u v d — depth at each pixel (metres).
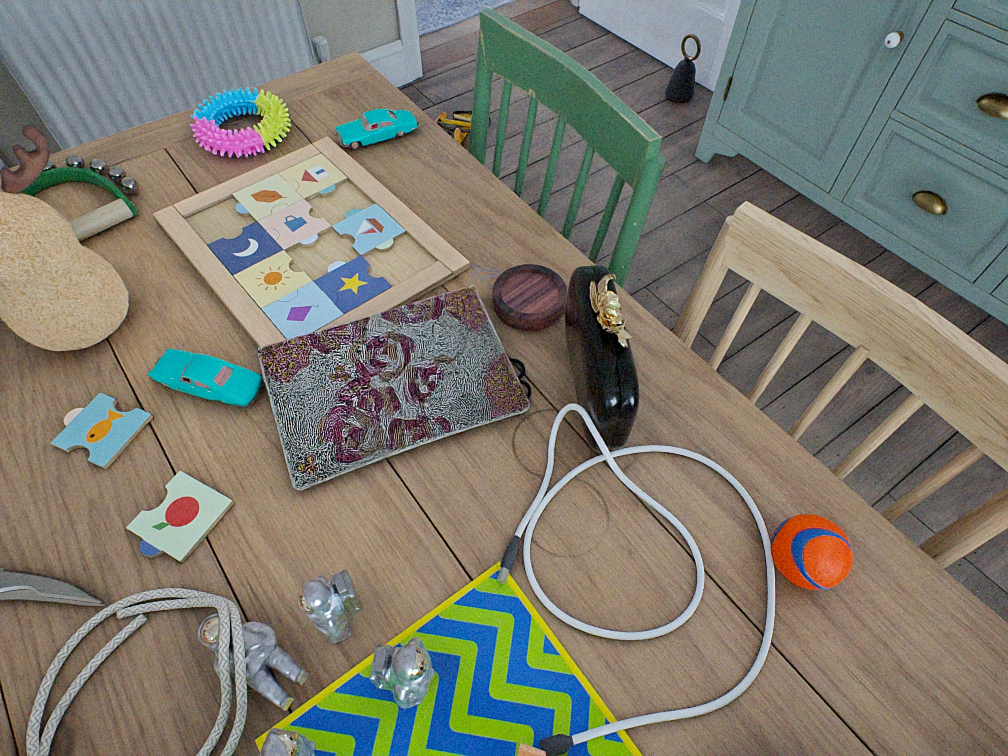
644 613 0.577
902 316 0.621
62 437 0.670
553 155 0.953
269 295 0.777
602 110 0.823
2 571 0.588
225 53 1.852
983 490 1.467
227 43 1.842
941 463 1.505
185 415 0.694
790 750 0.518
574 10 2.703
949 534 0.669
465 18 2.653
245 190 0.886
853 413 1.581
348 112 1.011
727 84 1.911
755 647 0.562
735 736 0.523
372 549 0.610
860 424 1.564
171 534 0.611
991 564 1.371
